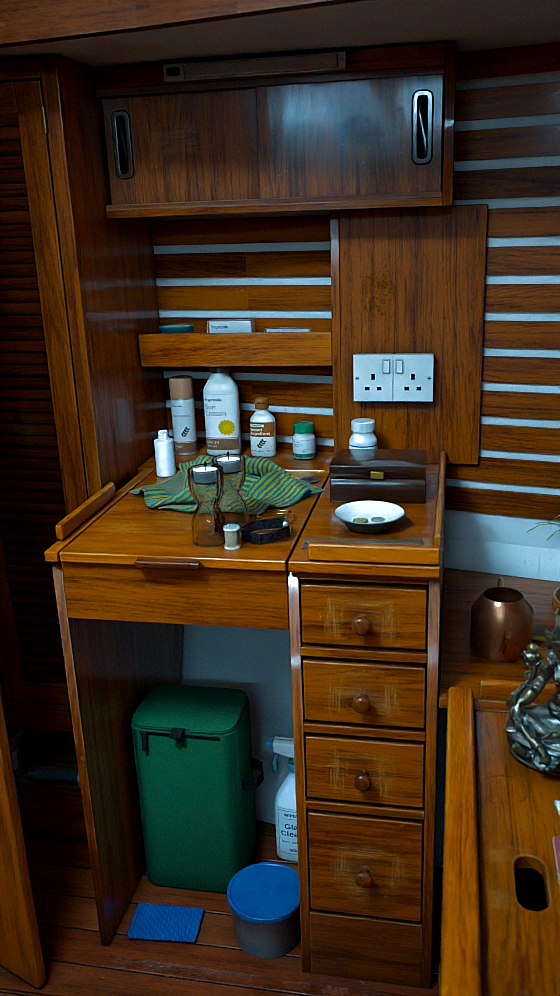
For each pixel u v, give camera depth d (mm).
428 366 1583
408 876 1375
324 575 1237
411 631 1238
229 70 1405
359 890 1402
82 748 1419
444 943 817
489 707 1235
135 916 1603
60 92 1350
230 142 1475
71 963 1519
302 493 1478
